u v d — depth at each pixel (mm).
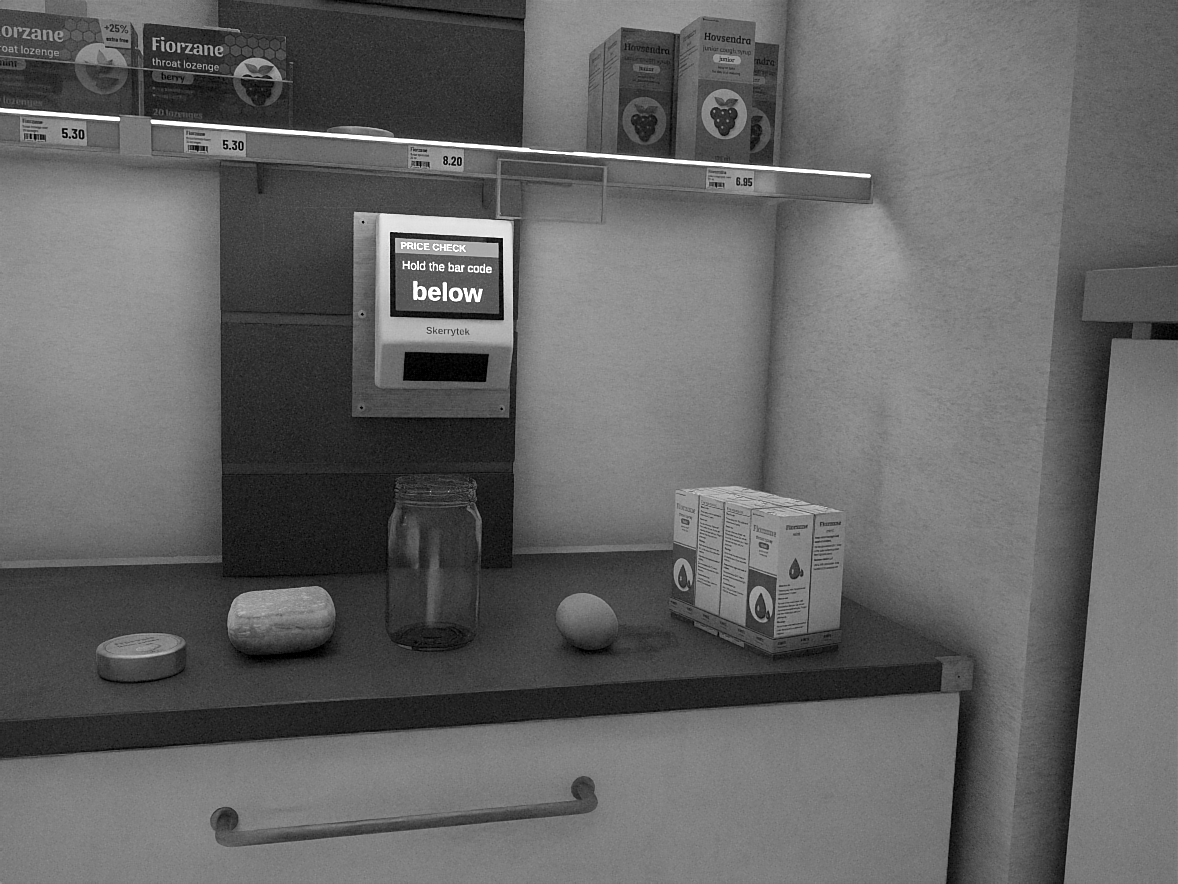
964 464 934
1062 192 816
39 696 744
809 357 1209
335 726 758
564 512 1263
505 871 813
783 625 876
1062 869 892
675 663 861
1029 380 852
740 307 1291
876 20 1072
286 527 1102
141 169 1098
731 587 918
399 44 1074
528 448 1242
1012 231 872
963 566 935
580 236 1229
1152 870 776
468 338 1023
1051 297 828
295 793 763
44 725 706
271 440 1087
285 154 898
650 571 1179
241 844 721
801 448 1228
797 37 1237
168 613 957
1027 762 869
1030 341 851
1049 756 875
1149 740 778
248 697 755
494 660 854
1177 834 754
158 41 876
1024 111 858
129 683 775
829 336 1165
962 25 936
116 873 737
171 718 727
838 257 1146
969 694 927
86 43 862
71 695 748
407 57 1078
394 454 1122
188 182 1111
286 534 1102
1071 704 874
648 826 841
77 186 1084
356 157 914
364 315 1091
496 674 821
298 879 771
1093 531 859
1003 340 883
